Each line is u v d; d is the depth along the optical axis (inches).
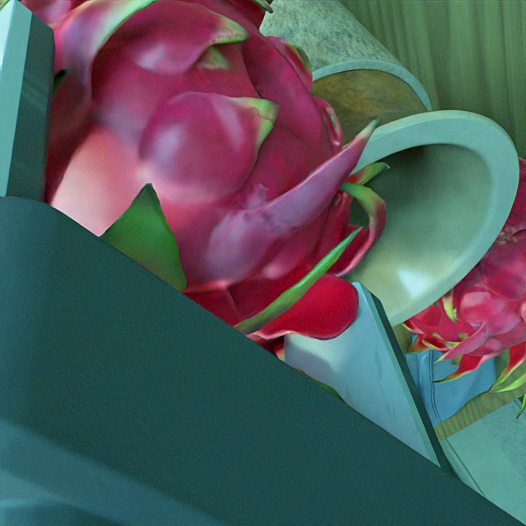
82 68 5.22
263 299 6.26
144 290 2.77
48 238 2.52
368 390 5.76
